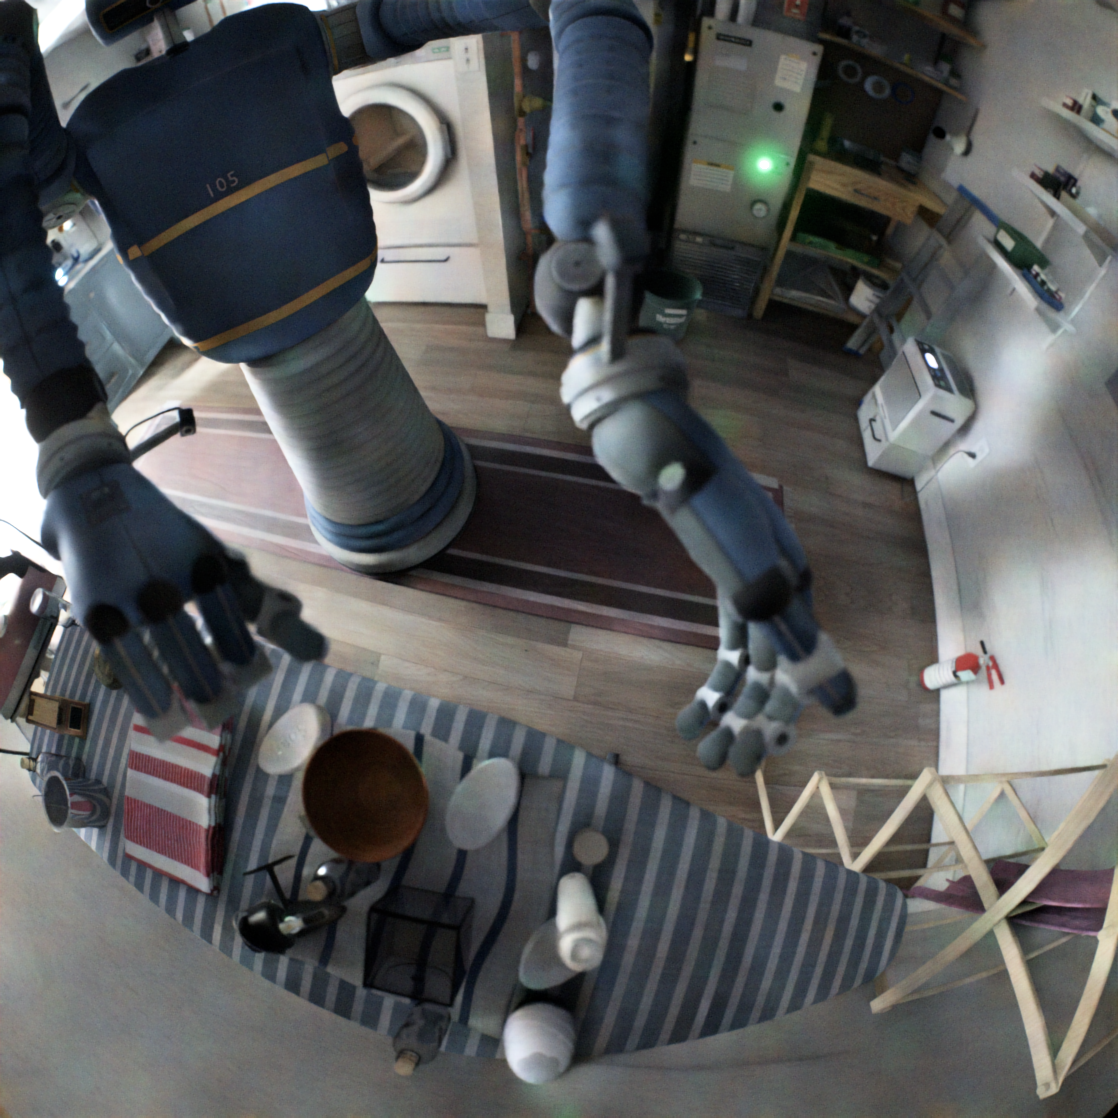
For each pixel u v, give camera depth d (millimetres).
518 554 1445
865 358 1844
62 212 333
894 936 276
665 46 1000
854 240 1465
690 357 1823
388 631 1357
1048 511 784
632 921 325
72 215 361
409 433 1124
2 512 1751
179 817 353
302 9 311
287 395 846
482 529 1489
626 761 1167
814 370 1793
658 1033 266
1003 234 711
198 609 240
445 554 1456
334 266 673
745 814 1074
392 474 1150
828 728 1156
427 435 1207
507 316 1805
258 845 357
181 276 531
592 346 273
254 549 1505
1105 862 297
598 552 1436
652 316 1749
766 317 1962
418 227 1628
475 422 1697
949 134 913
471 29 329
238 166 444
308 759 380
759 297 1863
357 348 860
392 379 997
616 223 168
